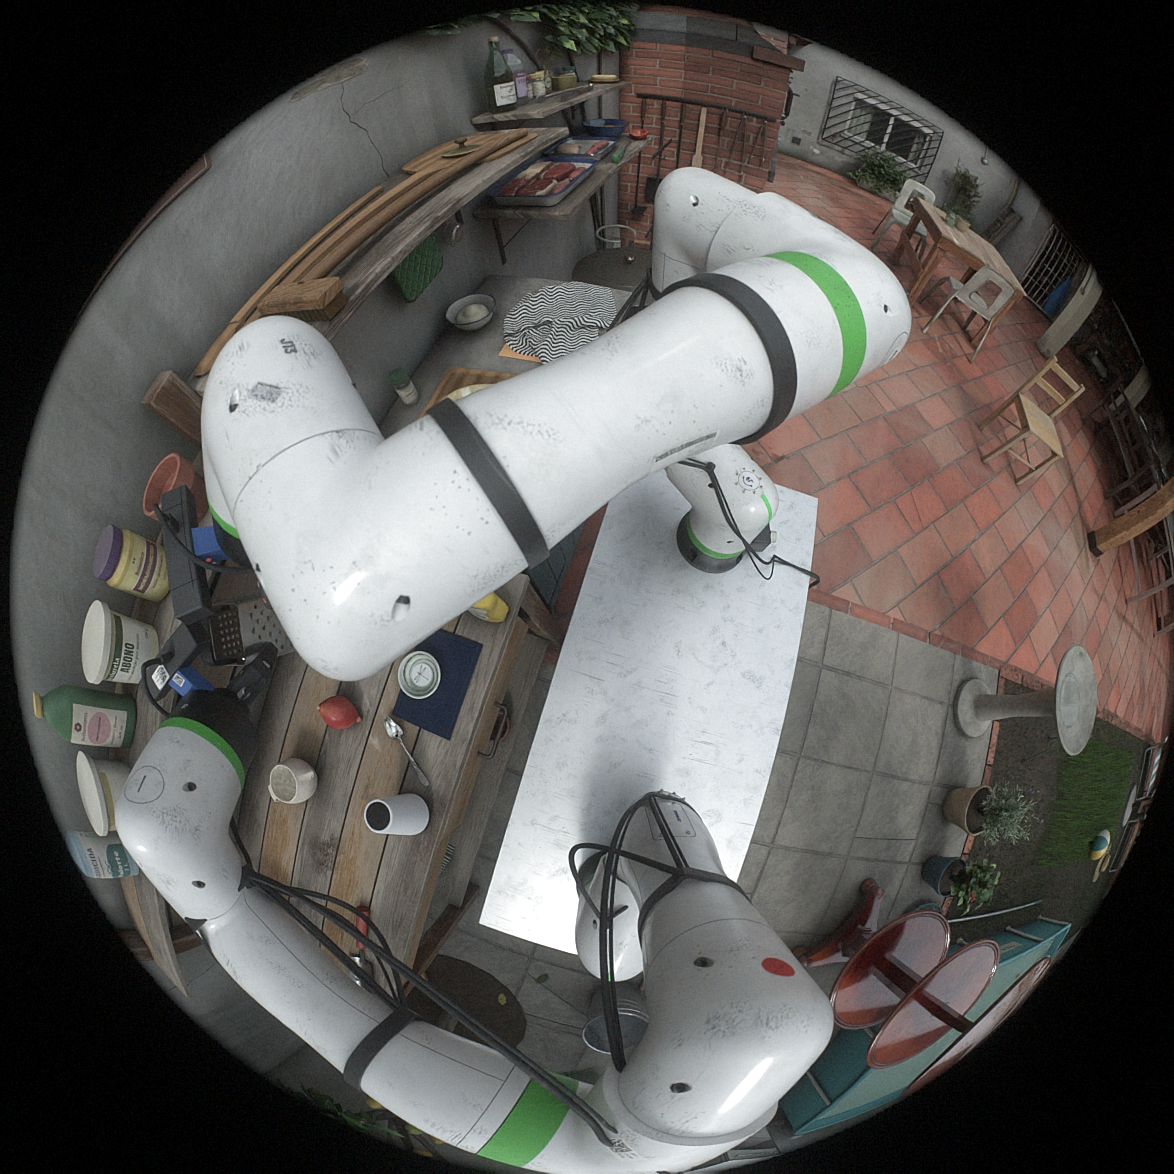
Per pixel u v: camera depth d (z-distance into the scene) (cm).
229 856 21.0
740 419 22.1
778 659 78.3
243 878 21.7
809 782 147.7
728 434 23.2
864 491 181.4
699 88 96.0
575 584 171.0
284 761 65.8
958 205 250.5
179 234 21.2
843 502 179.7
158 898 27.8
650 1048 13.6
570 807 71.8
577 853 69.3
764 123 106.6
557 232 138.5
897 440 190.2
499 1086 13.7
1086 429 207.3
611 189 166.0
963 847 133.1
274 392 15.3
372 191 50.0
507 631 80.5
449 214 47.7
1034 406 148.6
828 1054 99.6
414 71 31.7
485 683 77.7
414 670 77.3
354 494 16.1
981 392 205.2
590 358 19.2
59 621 23.7
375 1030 15.5
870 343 22.4
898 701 154.7
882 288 21.0
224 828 21.7
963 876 105.5
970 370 210.9
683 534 81.5
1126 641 151.7
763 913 133.3
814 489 181.5
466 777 79.6
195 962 40.0
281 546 15.2
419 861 68.2
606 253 134.9
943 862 121.9
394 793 71.9
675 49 70.9
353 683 77.7
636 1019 114.4
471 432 16.7
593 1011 108.5
